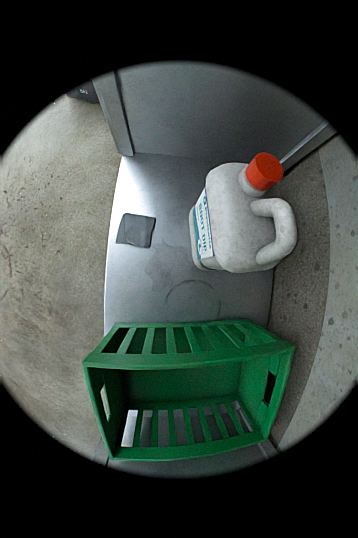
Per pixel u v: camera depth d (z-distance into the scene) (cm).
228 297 42.9
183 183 41.0
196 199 41.5
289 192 39.4
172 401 40.4
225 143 33.5
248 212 19.8
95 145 53.4
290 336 36.3
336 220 25.0
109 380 28.8
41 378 51.7
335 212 25.0
